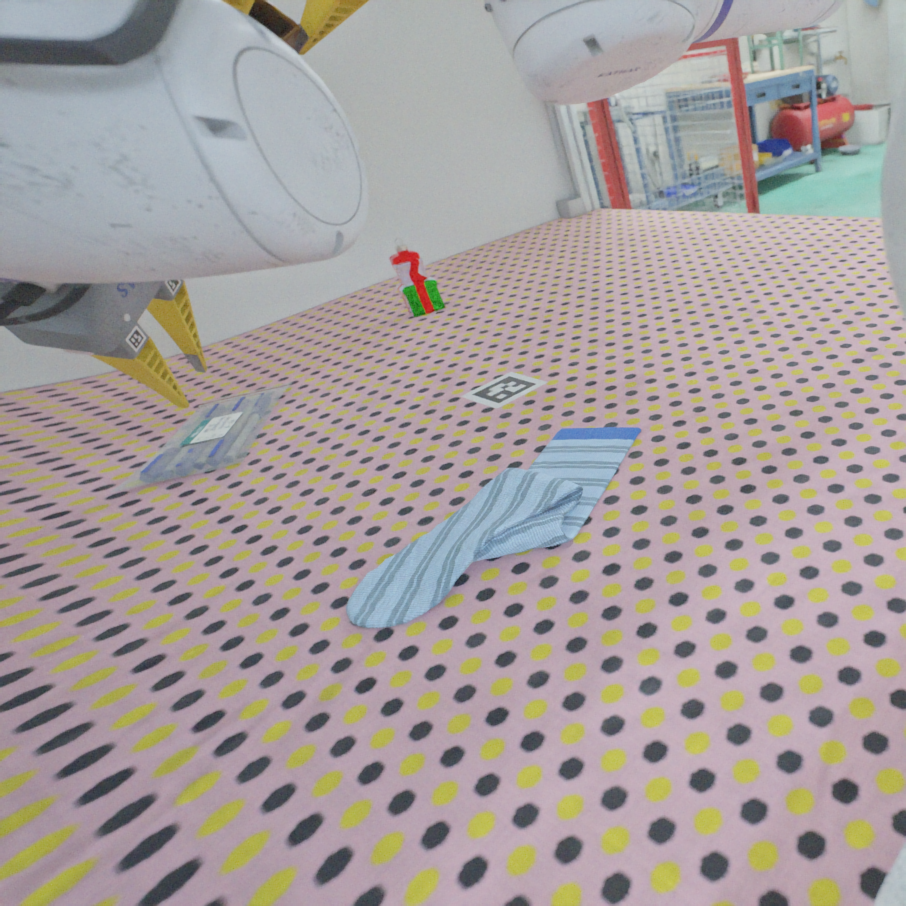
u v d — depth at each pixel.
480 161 1.237
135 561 0.510
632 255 1.082
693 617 0.388
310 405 0.726
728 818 0.285
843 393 0.596
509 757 0.324
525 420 0.629
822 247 0.987
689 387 0.646
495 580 0.438
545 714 0.343
